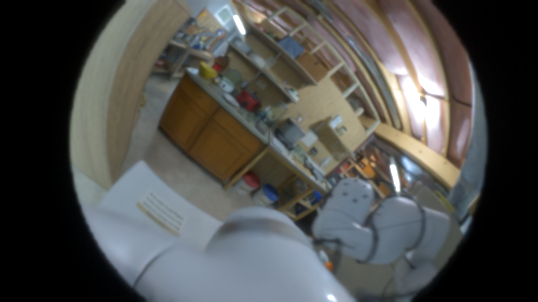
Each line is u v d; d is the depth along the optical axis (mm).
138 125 967
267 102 1772
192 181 1270
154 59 451
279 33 1391
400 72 817
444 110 483
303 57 1306
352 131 2021
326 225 152
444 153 633
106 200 83
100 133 181
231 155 1404
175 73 2030
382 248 92
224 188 1587
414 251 81
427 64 433
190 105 1154
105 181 274
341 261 543
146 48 268
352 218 146
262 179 2261
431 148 903
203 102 1159
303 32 1749
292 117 1876
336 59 1787
